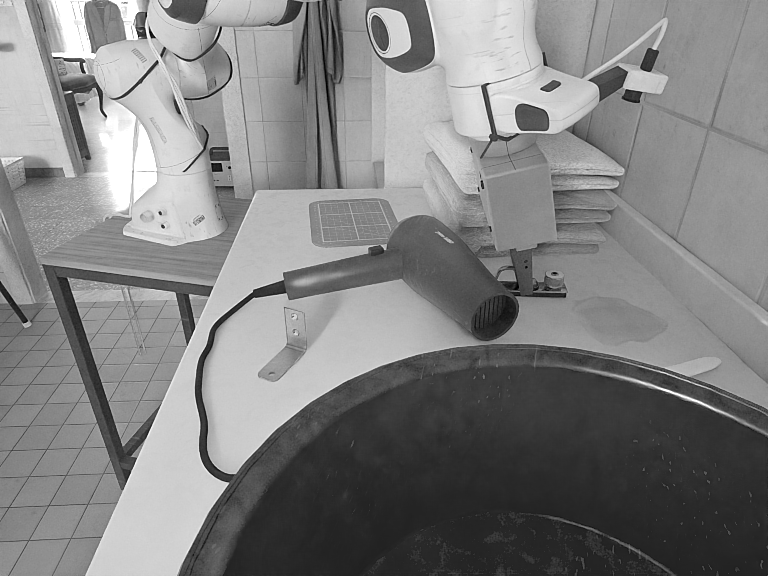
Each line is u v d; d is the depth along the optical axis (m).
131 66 0.938
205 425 0.426
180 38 0.885
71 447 1.559
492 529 0.348
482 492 0.353
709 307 0.558
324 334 0.548
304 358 0.512
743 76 0.527
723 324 0.537
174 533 0.348
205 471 0.392
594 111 0.850
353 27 1.809
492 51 0.442
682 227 0.630
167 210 1.105
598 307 0.597
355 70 1.878
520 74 0.453
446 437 0.334
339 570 0.302
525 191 0.478
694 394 0.300
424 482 0.337
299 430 0.272
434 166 0.809
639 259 0.693
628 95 0.491
